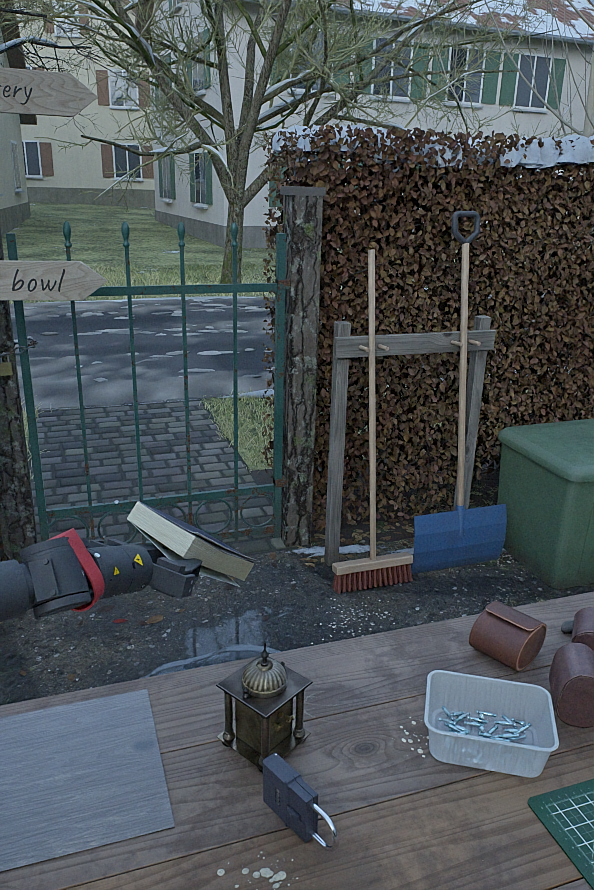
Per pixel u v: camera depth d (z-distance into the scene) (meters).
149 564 0.829
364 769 1.012
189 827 0.914
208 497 2.968
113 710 1.108
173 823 0.917
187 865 0.864
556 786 0.992
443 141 2.825
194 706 1.124
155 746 1.040
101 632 2.539
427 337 2.766
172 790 0.969
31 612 2.644
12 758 1.011
